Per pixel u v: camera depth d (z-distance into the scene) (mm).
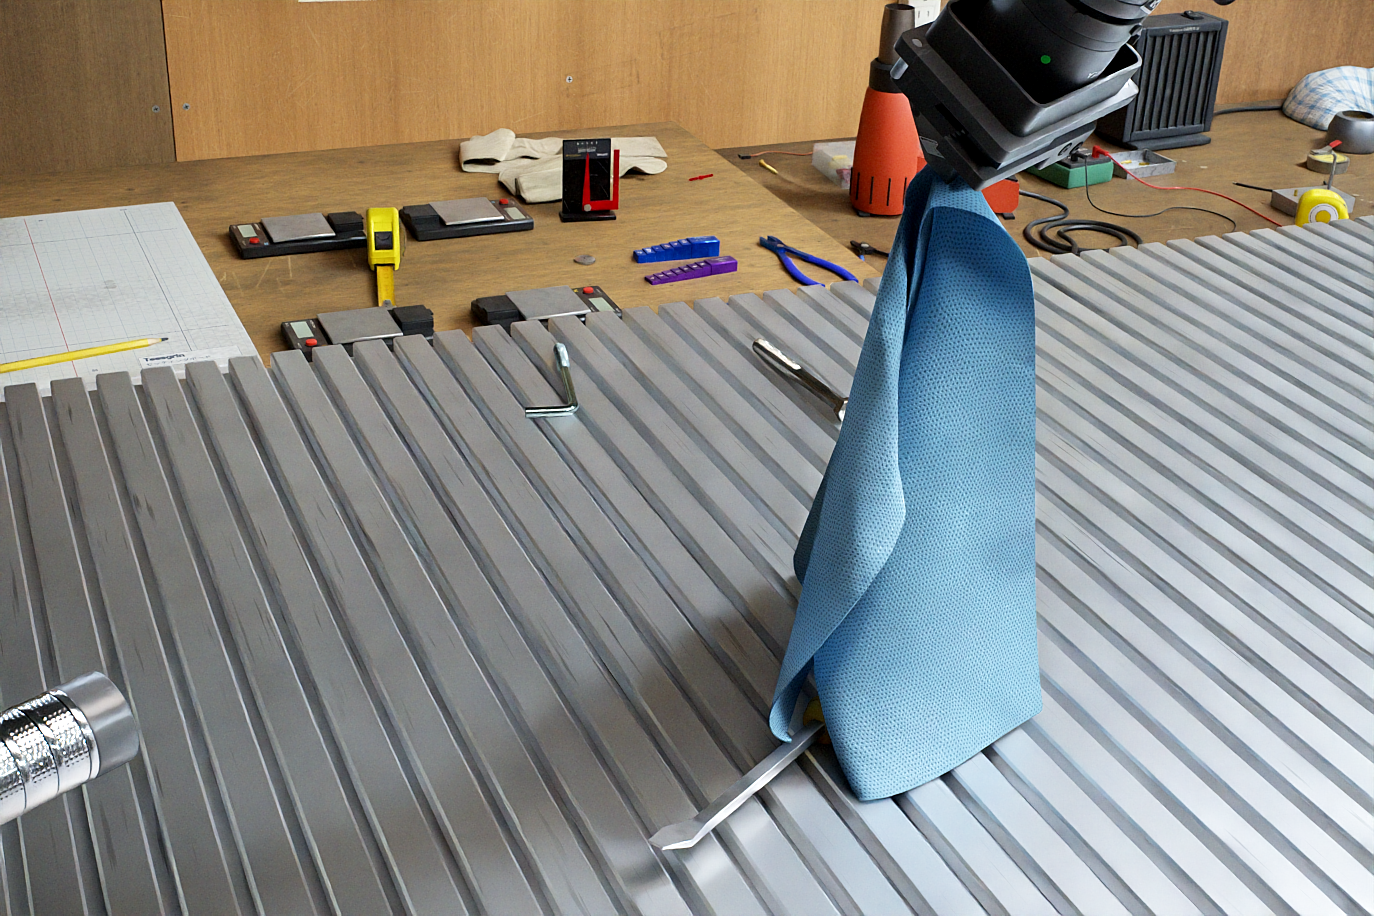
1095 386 1341
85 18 1861
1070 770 922
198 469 1168
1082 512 1161
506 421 1249
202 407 1253
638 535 1112
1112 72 793
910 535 875
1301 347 1423
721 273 1718
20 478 1173
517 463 1219
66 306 1561
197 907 797
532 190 1884
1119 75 768
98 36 1873
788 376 1326
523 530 1116
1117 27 725
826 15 2191
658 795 881
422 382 1306
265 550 1079
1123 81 781
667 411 1294
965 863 845
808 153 2202
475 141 2023
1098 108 780
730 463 1205
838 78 2235
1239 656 1014
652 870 831
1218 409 1312
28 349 1477
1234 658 1012
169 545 1080
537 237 1789
